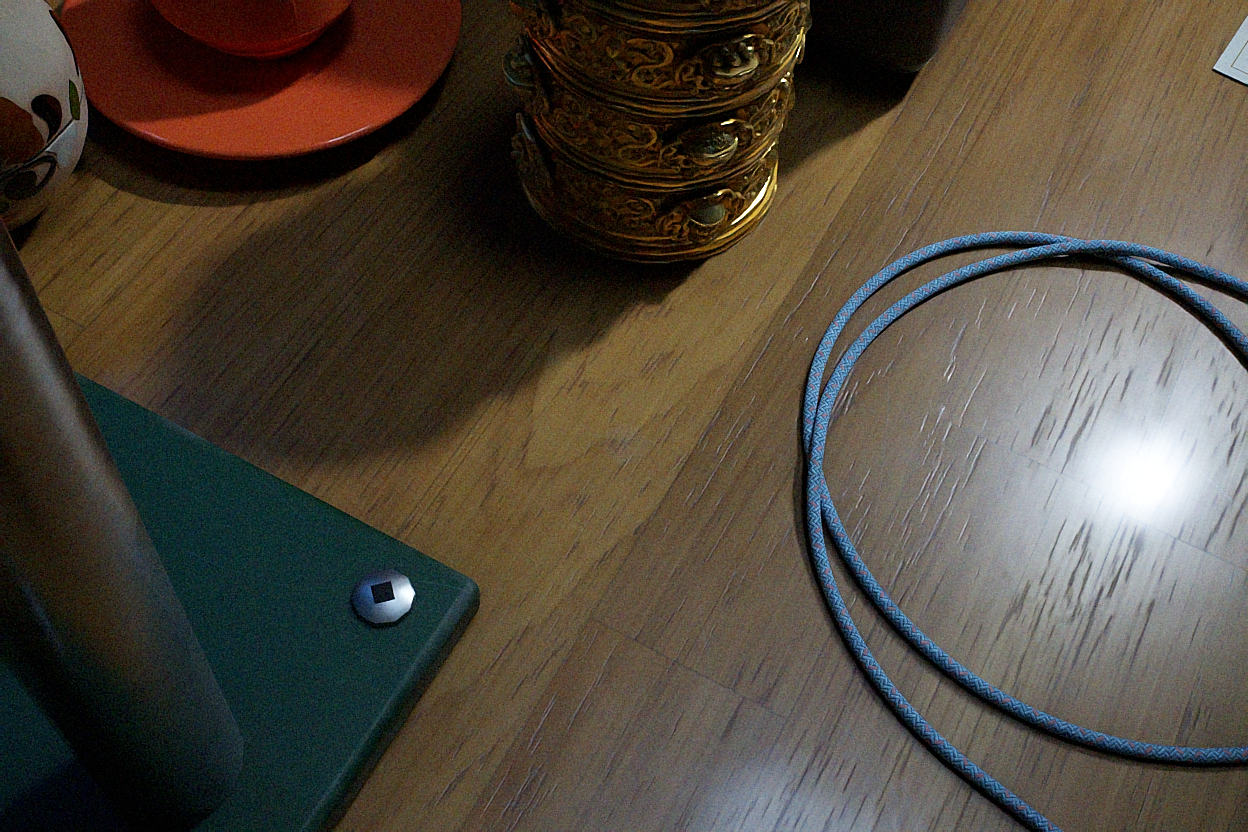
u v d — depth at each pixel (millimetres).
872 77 525
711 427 440
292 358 444
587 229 468
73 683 271
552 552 414
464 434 433
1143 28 548
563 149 446
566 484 426
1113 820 381
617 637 401
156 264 461
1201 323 473
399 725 377
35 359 205
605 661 397
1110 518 431
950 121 515
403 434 432
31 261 458
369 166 488
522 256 471
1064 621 411
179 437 408
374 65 495
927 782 383
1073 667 404
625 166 439
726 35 396
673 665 397
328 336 449
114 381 436
